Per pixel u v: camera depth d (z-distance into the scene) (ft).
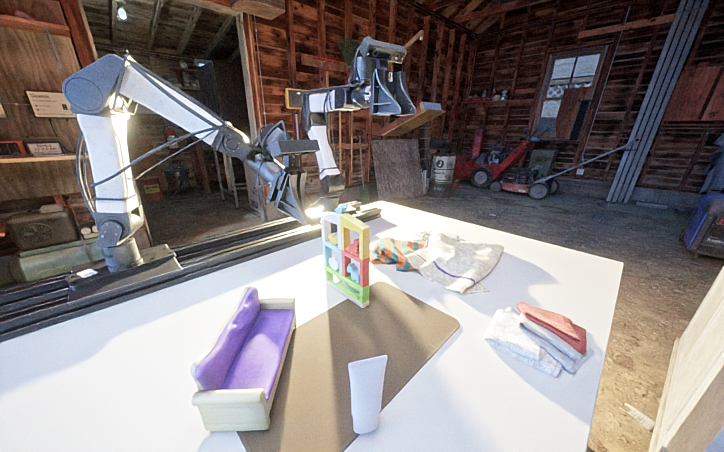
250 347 1.315
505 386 1.315
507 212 11.697
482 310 1.861
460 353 1.506
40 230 5.371
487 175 15.750
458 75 16.291
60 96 5.503
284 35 8.855
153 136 14.233
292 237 2.802
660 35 11.514
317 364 1.422
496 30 15.539
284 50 8.979
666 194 12.302
